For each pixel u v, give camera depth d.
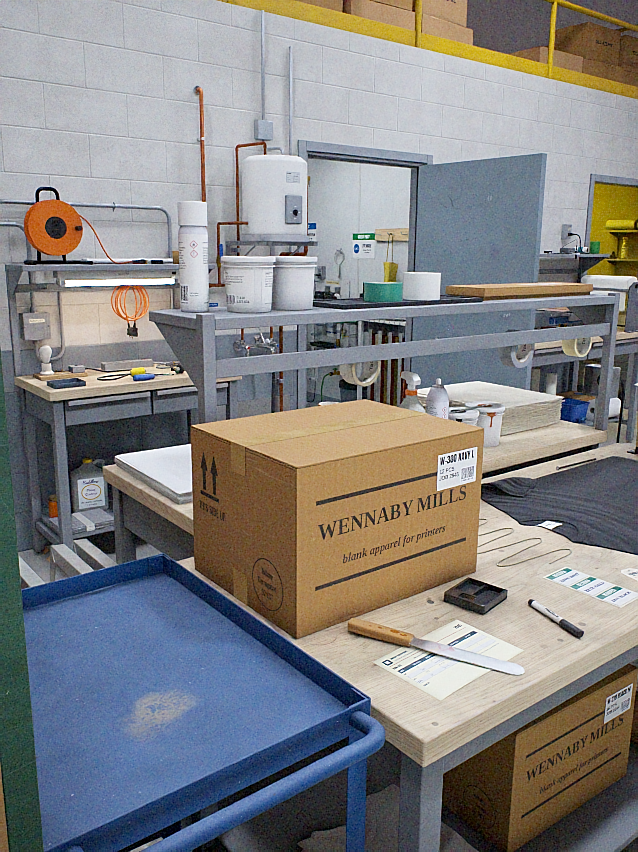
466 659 1.206
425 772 1.055
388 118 4.731
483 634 1.296
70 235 3.477
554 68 5.684
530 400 2.635
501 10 9.641
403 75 4.742
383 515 1.347
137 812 0.848
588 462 2.353
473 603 1.372
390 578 1.389
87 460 3.745
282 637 1.222
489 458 2.240
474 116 5.192
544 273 5.937
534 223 4.327
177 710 1.092
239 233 4.187
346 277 6.856
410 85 4.792
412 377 2.111
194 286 1.703
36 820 0.684
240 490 1.356
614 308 2.503
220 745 1.017
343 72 4.460
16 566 0.629
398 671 1.180
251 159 3.873
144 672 1.189
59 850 0.795
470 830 1.735
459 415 2.239
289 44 4.203
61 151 3.559
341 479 1.268
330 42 4.366
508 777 1.628
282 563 1.276
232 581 1.424
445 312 2.007
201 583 1.429
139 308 3.861
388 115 4.727
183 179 3.962
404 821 1.098
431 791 1.072
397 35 4.714
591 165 6.108
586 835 1.723
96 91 3.607
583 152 6.013
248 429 1.448
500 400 2.629
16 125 3.418
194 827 0.820
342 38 4.412
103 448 3.962
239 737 1.034
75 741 1.022
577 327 2.406
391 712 1.076
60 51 3.475
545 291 2.372
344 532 1.295
